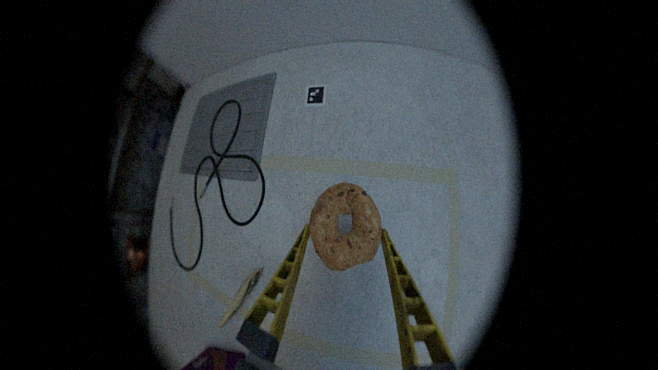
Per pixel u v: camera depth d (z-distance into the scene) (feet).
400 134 0.840
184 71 1.453
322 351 0.686
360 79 0.990
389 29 0.909
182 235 1.126
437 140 0.769
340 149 0.915
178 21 0.846
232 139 1.131
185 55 1.227
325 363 0.665
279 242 0.886
